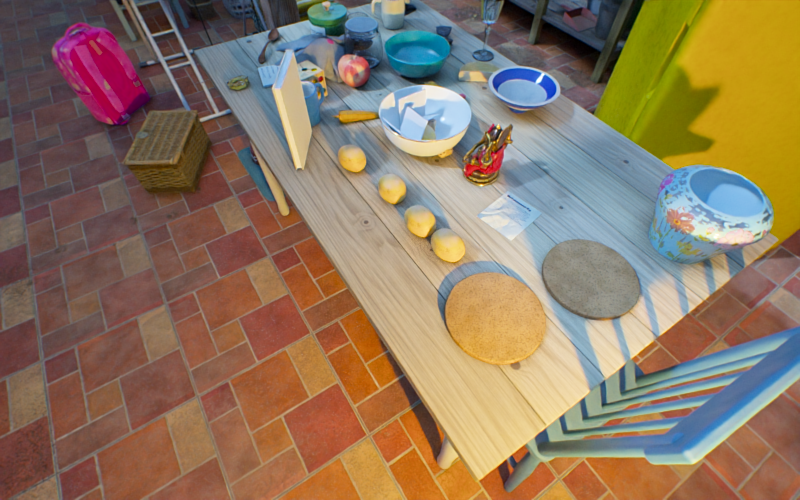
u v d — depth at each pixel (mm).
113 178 2019
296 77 902
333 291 1648
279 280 1677
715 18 1047
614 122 1642
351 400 1394
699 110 1251
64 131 2232
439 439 1322
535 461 941
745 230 686
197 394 1401
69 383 1416
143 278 1675
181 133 1914
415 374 678
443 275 795
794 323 1587
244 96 1145
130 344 1503
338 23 1268
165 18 3029
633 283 775
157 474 1253
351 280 786
